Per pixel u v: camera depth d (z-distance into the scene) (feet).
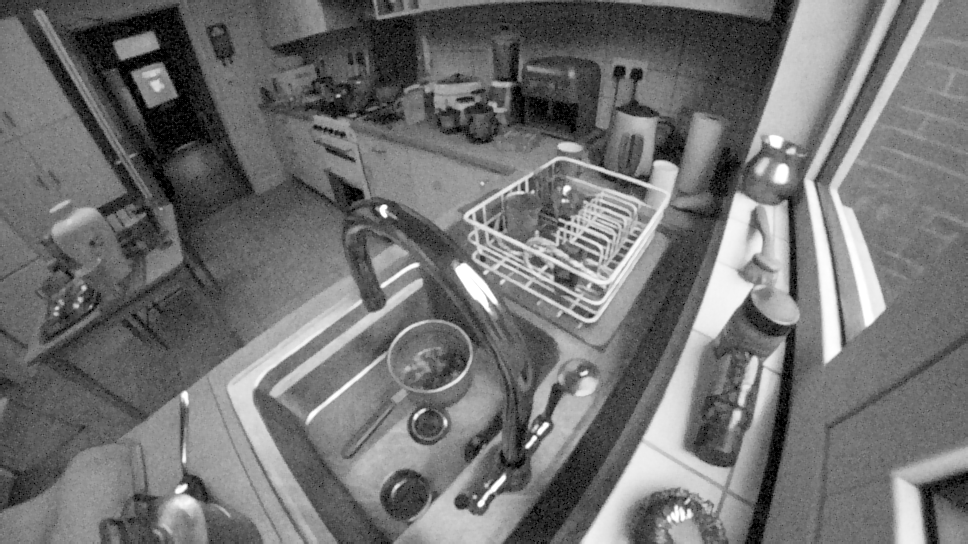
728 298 1.145
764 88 2.452
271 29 7.321
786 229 1.476
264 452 1.292
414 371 2.265
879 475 0.358
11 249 4.050
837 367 0.623
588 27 3.622
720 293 1.169
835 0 1.090
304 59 9.034
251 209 9.466
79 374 2.735
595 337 1.751
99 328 2.845
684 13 2.803
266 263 7.216
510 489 1.171
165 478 1.142
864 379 0.501
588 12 3.496
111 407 4.182
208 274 5.873
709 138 2.480
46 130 4.031
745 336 0.809
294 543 1.011
